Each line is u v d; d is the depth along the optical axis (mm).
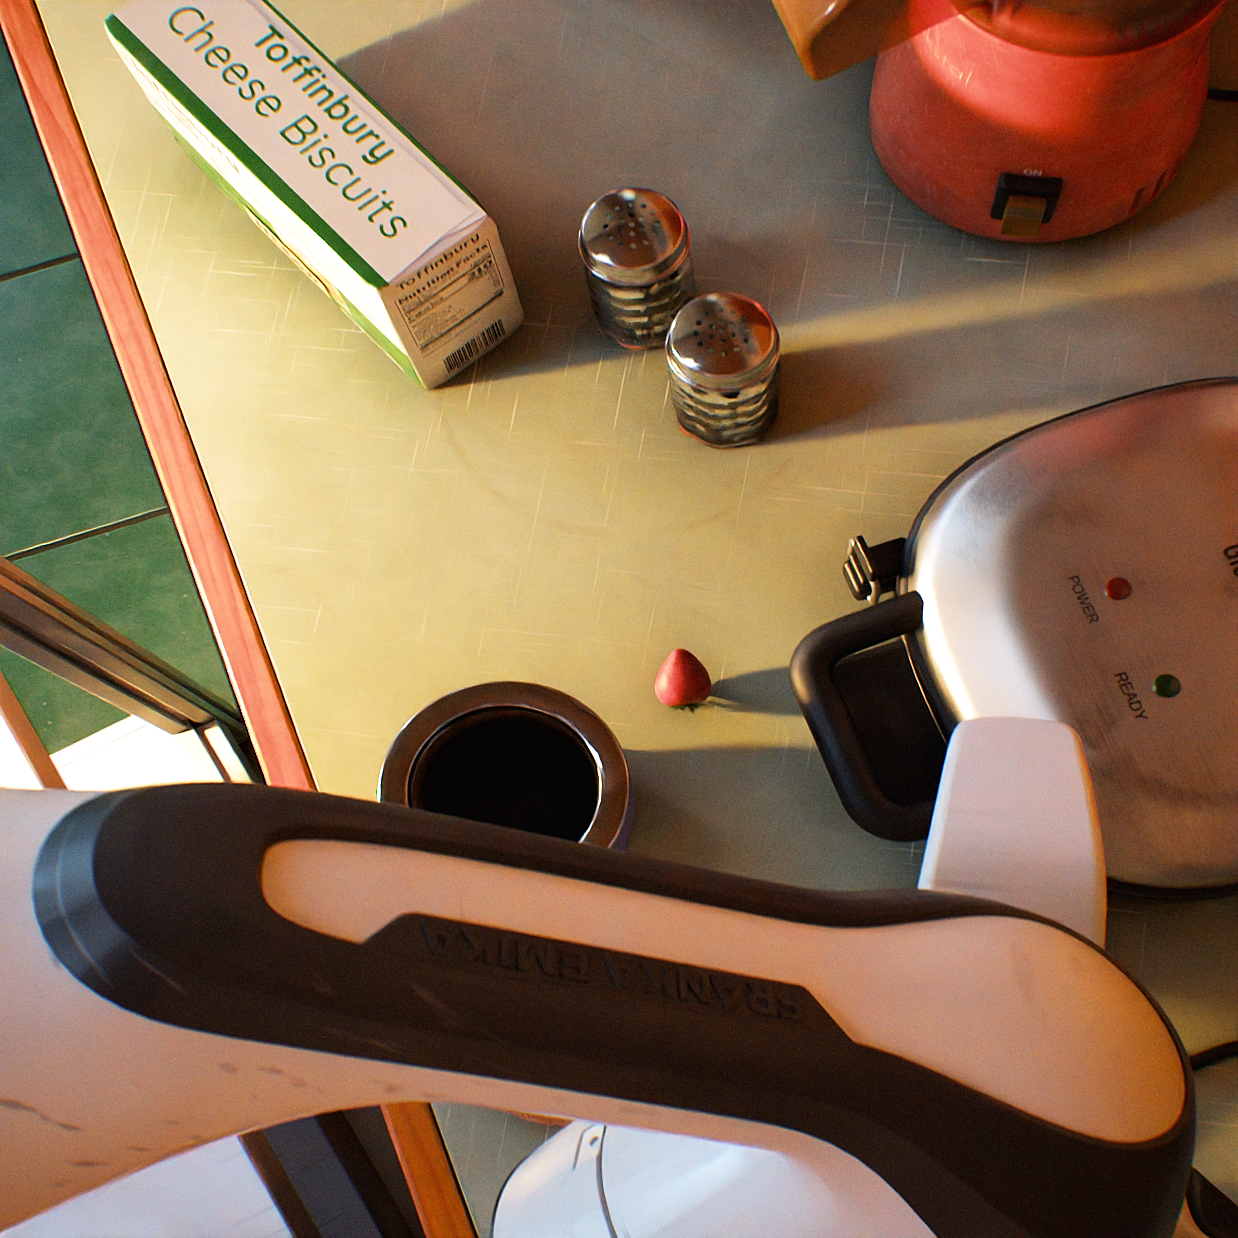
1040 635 749
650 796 847
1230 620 744
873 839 836
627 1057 369
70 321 1918
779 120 931
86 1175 359
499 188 931
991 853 570
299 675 873
